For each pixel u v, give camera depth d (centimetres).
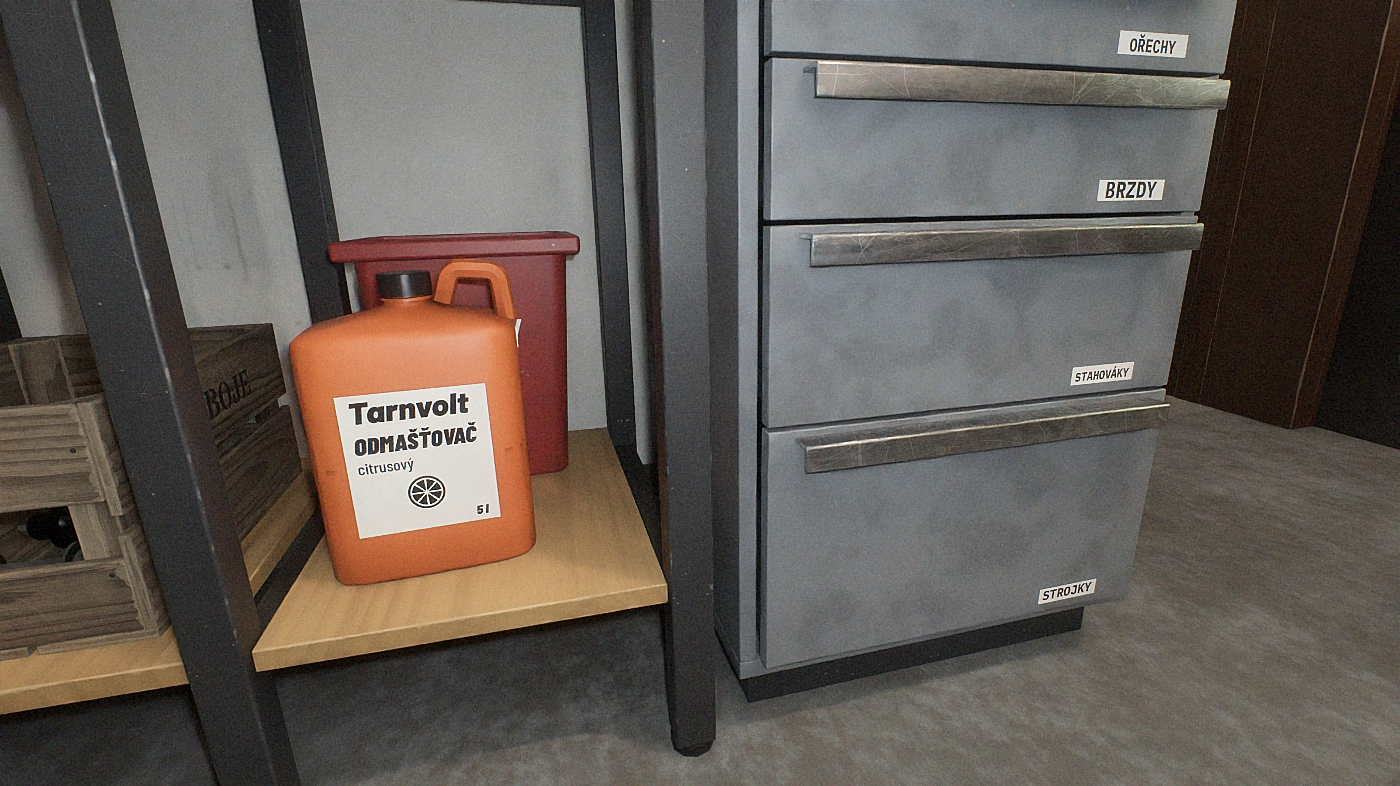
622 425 96.5
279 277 86.7
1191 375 167.0
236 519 65.2
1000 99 49.4
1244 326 153.3
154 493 43.6
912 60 50.3
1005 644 76.2
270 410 78.1
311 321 89.1
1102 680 70.6
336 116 83.5
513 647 78.1
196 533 45.0
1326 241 135.6
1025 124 53.3
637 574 58.8
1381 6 123.1
